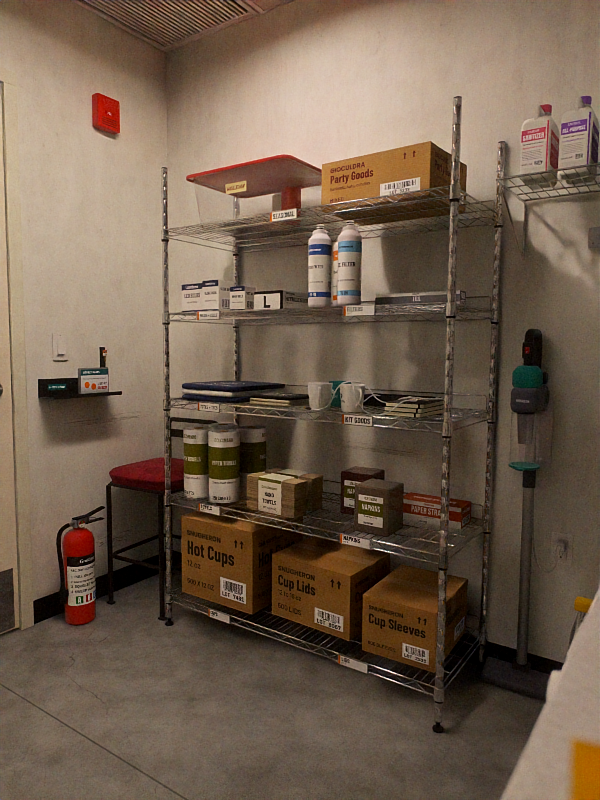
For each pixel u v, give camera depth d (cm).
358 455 243.3
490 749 173.6
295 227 225.5
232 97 268.3
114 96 267.0
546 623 204.9
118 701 195.4
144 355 289.8
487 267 208.3
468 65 207.3
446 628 196.6
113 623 250.3
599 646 65.8
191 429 239.9
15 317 233.6
